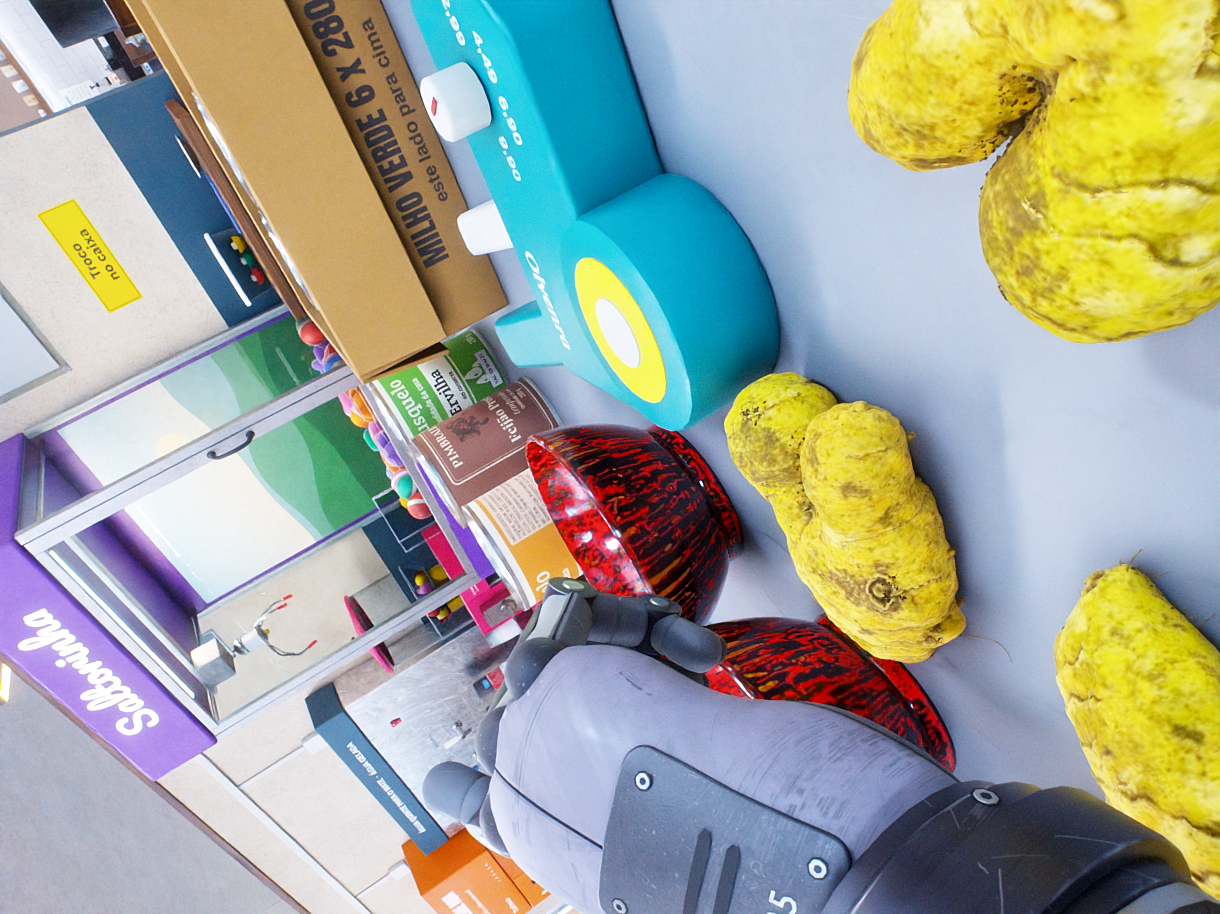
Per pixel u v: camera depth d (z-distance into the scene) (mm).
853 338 234
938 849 110
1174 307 118
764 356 267
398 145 467
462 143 445
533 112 251
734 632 324
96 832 3669
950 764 321
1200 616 179
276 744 3321
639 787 142
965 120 127
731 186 247
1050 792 115
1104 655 178
